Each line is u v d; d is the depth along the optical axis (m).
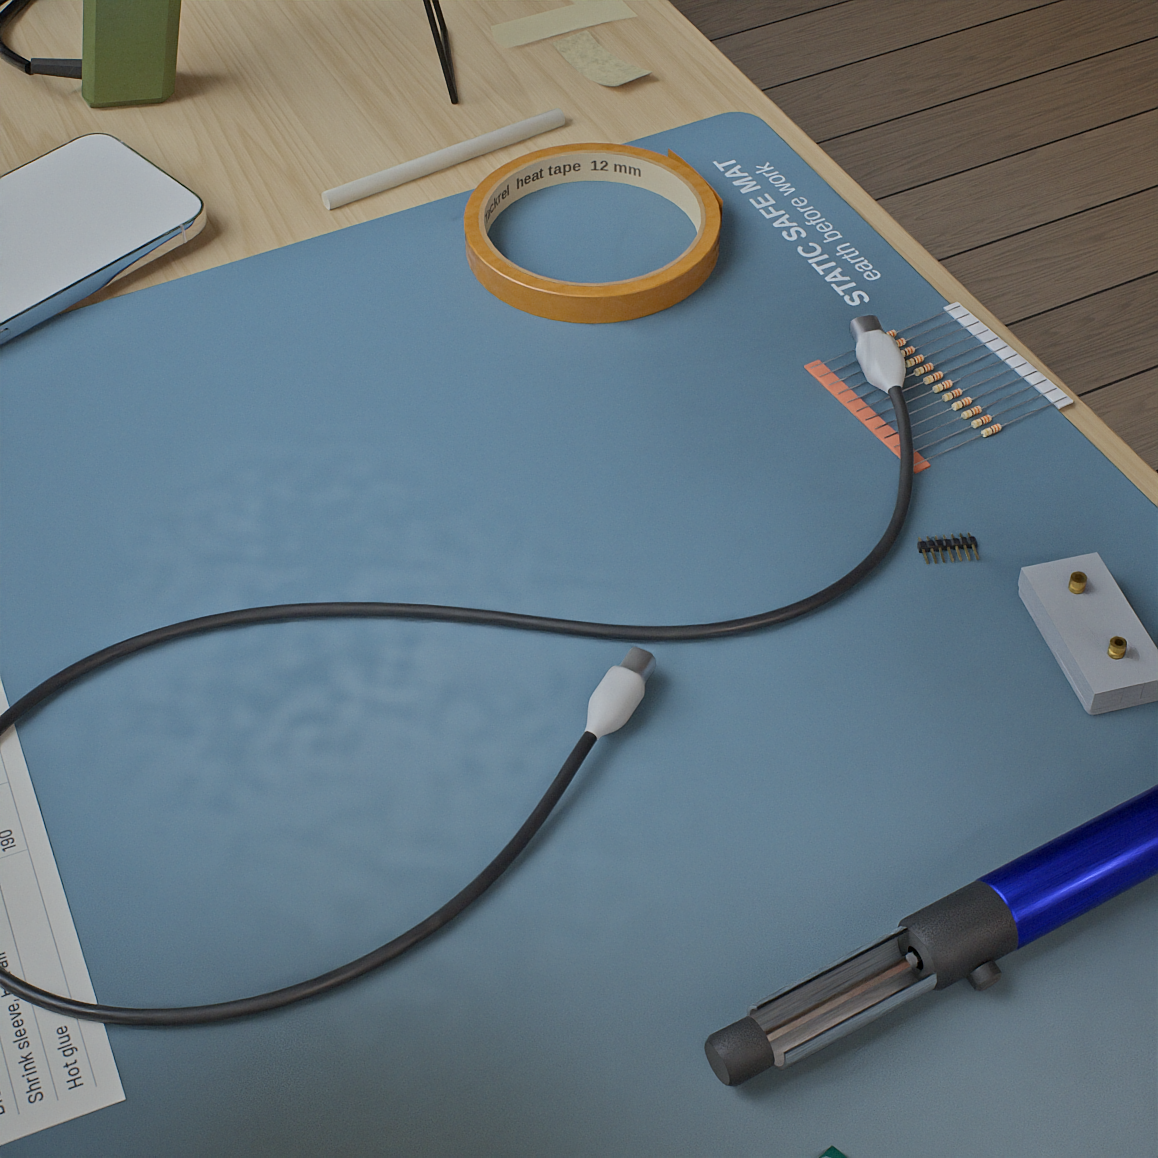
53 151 0.734
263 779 0.547
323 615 0.585
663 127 0.764
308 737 0.557
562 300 0.674
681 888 0.521
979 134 2.153
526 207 0.726
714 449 0.636
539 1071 0.485
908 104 2.193
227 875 0.525
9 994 0.501
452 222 0.720
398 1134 0.474
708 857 0.528
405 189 0.738
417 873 0.525
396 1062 0.487
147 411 0.652
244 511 0.619
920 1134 0.473
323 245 0.712
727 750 0.553
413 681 0.571
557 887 0.522
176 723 0.561
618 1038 0.491
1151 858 0.508
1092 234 2.029
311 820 0.537
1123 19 2.309
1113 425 1.832
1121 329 1.926
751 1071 0.472
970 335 0.674
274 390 0.658
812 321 0.680
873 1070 0.484
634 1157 0.469
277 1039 0.492
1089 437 0.642
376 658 0.577
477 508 0.619
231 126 0.767
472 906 0.518
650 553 0.605
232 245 0.715
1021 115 2.177
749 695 0.566
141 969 0.506
